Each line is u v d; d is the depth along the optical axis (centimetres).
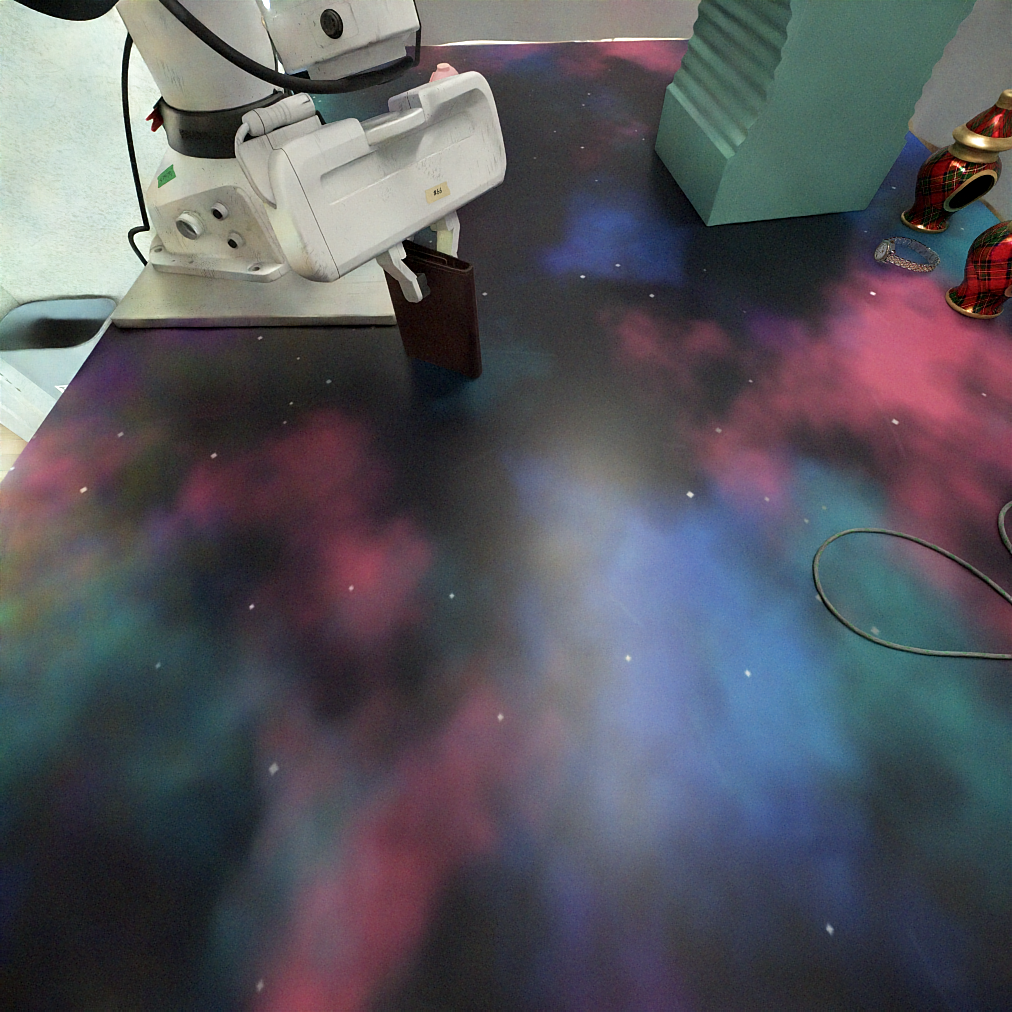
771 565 34.7
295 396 44.8
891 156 54.7
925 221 56.4
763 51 47.5
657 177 65.4
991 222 57.9
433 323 42.0
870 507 37.2
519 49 93.5
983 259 44.9
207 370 46.9
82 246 112.2
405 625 32.9
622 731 29.2
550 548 35.8
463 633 32.6
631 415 42.7
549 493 38.5
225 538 36.9
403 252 35.3
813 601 33.3
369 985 23.4
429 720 29.7
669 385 44.5
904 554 35.0
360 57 27.3
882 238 56.6
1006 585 33.6
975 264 45.7
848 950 23.7
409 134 31.9
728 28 52.2
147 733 29.7
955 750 28.3
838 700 29.8
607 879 25.4
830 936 24.0
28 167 98.0
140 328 50.5
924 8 43.7
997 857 25.6
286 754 28.9
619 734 29.1
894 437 40.7
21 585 35.1
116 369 47.3
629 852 26.0
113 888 25.6
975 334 47.4
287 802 27.6
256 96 42.8
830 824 26.5
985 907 24.5
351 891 25.4
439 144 34.0
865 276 52.7
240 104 42.3
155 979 23.7
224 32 38.7
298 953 24.1
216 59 39.5
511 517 37.3
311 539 36.7
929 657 31.1
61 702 30.7
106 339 49.7
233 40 39.4
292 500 38.6
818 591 33.5
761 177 54.5
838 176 55.7
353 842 26.5
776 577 34.2
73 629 33.3
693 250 56.0
